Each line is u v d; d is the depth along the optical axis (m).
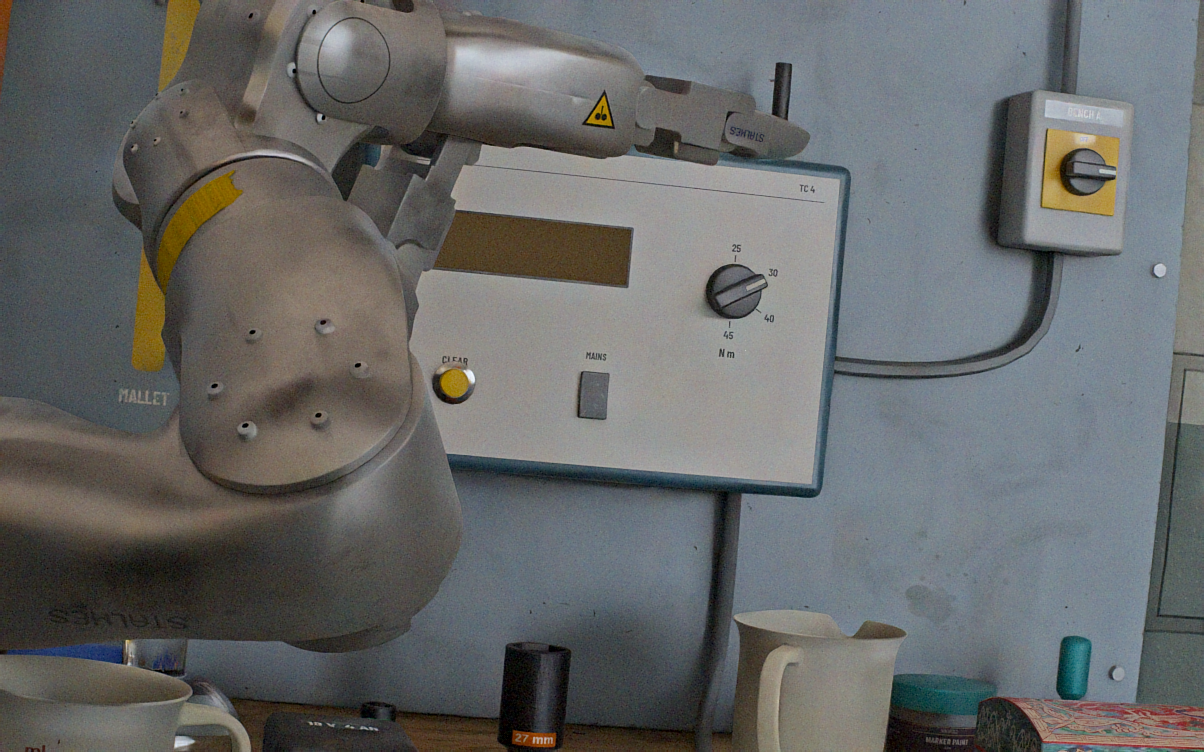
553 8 1.514
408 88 0.672
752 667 1.270
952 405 1.569
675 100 0.743
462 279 1.400
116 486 0.536
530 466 1.411
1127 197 1.586
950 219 1.565
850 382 1.557
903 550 1.567
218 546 0.526
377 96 0.665
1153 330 1.593
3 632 0.547
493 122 0.701
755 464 1.434
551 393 1.411
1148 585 1.599
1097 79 1.580
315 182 0.619
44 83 1.460
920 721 1.442
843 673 1.249
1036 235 1.518
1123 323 1.589
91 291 1.470
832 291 1.439
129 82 1.469
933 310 1.565
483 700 1.522
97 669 0.912
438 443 0.556
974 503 1.574
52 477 0.536
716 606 1.534
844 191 1.439
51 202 1.463
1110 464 1.591
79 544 0.531
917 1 1.556
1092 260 1.583
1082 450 1.587
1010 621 1.582
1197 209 1.617
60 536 0.531
